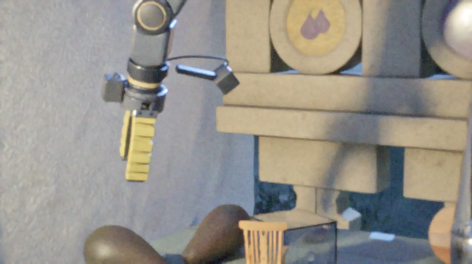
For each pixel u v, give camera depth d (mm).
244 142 1511
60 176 1109
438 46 1186
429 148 1181
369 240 1168
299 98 1306
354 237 1185
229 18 1372
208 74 910
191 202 1378
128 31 1209
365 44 1247
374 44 1239
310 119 1274
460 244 904
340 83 1264
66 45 1101
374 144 1266
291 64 1320
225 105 1377
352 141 1242
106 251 953
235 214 1066
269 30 1336
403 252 1105
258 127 1327
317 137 1272
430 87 1188
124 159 949
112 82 874
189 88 1352
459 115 1169
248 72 1366
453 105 1172
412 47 1208
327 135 1262
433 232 1044
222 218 1058
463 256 902
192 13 1345
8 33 1012
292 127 1293
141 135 880
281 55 1328
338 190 1314
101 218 1186
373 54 1242
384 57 1233
